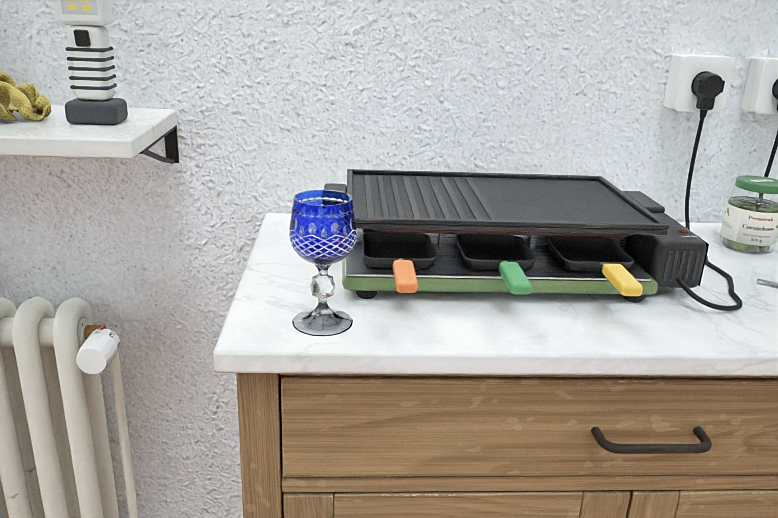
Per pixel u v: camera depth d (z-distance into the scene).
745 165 1.143
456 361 0.700
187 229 1.126
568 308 0.809
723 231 1.038
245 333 0.716
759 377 0.763
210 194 1.106
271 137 1.078
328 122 1.075
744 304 0.843
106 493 1.239
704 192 1.156
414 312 0.781
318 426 0.748
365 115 1.074
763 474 0.812
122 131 0.874
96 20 0.862
